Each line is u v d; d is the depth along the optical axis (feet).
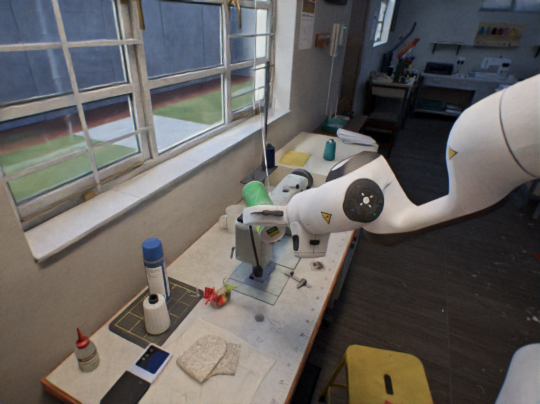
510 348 5.789
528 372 1.351
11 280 2.161
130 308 3.130
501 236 8.896
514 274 7.538
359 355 3.882
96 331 2.906
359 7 9.873
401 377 3.660
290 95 6.131
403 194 1.878
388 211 1.823
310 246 1.998
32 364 2.454
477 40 18.268
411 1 18.814
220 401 2.413
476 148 1.214
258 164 5.509
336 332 5.948
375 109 17.819
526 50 17.610
